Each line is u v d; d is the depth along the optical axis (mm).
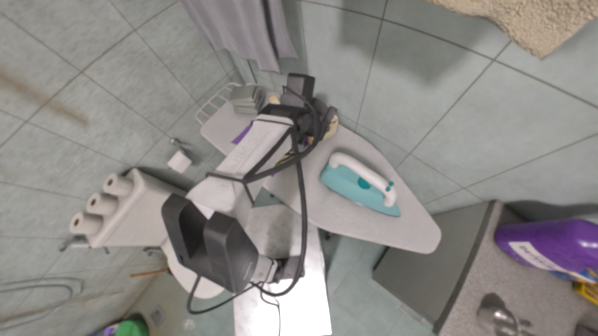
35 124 413
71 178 561
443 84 357
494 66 265
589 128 224
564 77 208
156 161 859
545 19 102
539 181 350
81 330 907
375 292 1130
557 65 205
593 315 331
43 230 546
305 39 507
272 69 414
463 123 394
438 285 506
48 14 331
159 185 826
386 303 1093
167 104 751
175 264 902
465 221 577
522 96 266
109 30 447
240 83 1039
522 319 361
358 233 500
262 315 488
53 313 708
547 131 273
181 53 670
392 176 549
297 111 281
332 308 1124
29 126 403
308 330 461
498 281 404
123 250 935
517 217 456
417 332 997
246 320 486
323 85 644
